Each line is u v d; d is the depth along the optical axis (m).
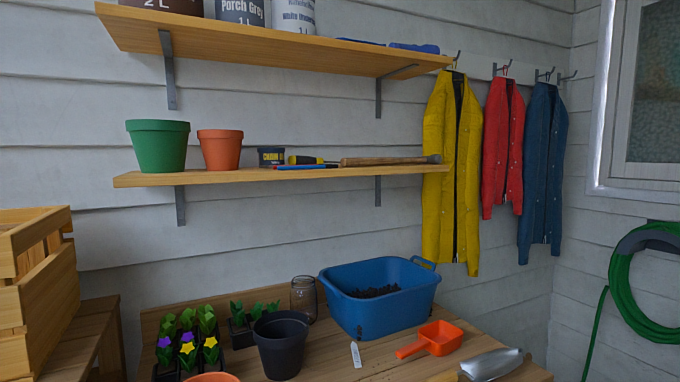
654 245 1.273
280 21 0.768
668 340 1.163
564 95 1.528
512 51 1.342
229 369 0.735
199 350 0.761
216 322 0.850
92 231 0.780
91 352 0.559
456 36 1.206
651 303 1.307
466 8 1.205
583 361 1.544
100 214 0.788
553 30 1.436
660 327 1.245
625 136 1.340
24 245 0.488
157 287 0.855
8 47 0.677
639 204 1.316
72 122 0.737
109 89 0.768
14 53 0.681
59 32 0.714
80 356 0.548
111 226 0.797
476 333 0.868
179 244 0.862
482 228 1.384
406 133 1.146
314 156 1.013
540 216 1.377
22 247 0.481
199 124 0.853
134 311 0.832
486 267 1.418
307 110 0.985
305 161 0.915
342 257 1.092
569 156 1.549
